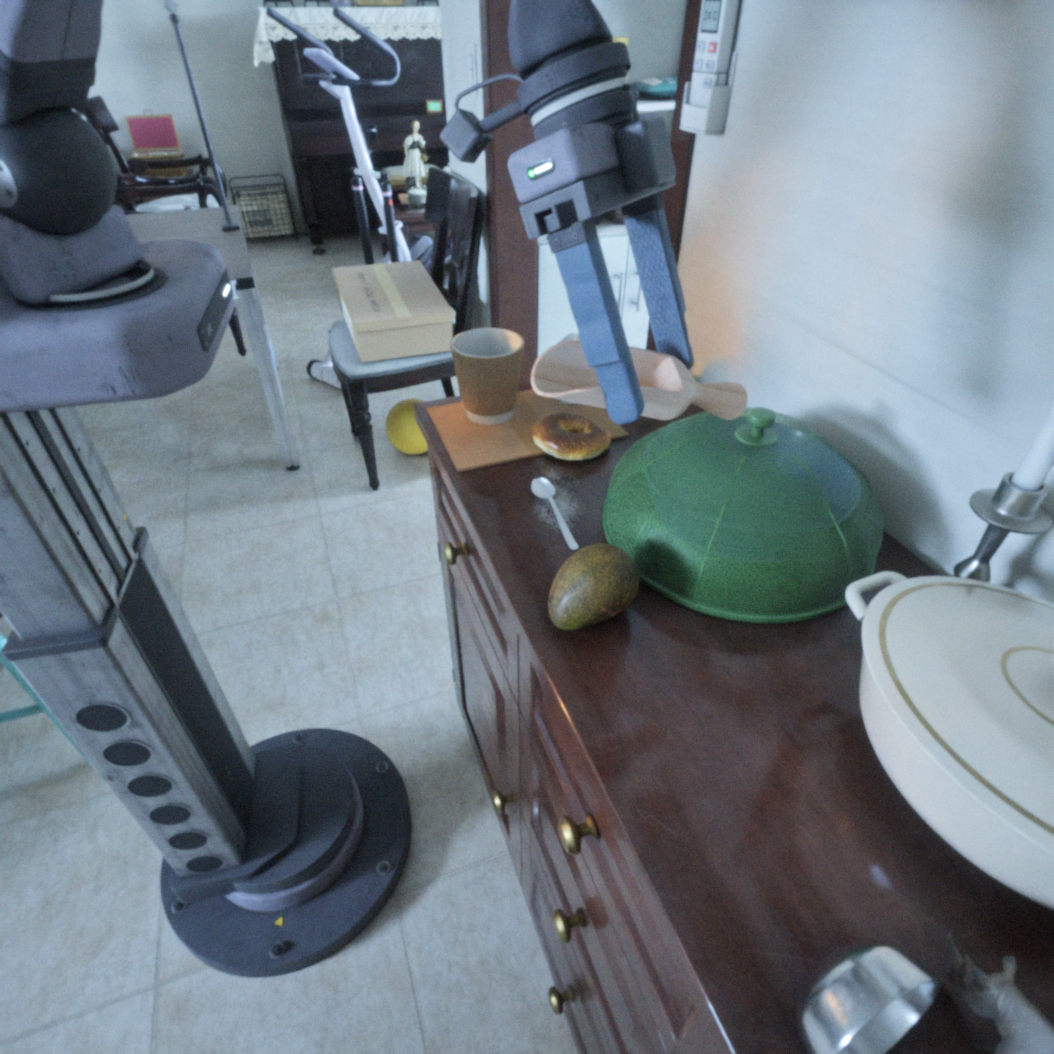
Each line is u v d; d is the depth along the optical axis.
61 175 0.534
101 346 0.568
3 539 0.674
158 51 4.010
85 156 0.546
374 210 4.619
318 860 1.173
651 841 0.477
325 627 1.789
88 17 0.493
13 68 0.476
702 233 0.979
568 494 0.814
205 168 3.727
